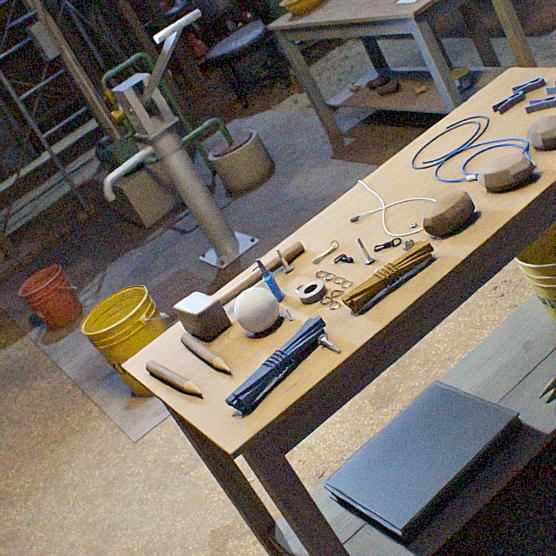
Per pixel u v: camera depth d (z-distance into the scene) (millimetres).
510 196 2033
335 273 2129
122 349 3690
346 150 5065
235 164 5251
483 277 1992
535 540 2250
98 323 3886
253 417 1795
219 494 3039
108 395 3996
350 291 1943
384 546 2202
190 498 3096
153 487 3255
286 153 5489
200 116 7173
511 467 2215
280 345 1976
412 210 2207
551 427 2262
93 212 6400
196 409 1921
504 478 2199
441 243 2008
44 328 5016
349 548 2253
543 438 2244
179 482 3205
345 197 2458
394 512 2198
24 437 4056
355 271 2091
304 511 1854
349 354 1820
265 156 5333
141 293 3869
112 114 5431
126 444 3590
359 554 2219
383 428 2486
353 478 2392
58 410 4118
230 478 2382
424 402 2510
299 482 1835
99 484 3439
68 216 6626
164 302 4518
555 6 5442
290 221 4620
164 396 2031
